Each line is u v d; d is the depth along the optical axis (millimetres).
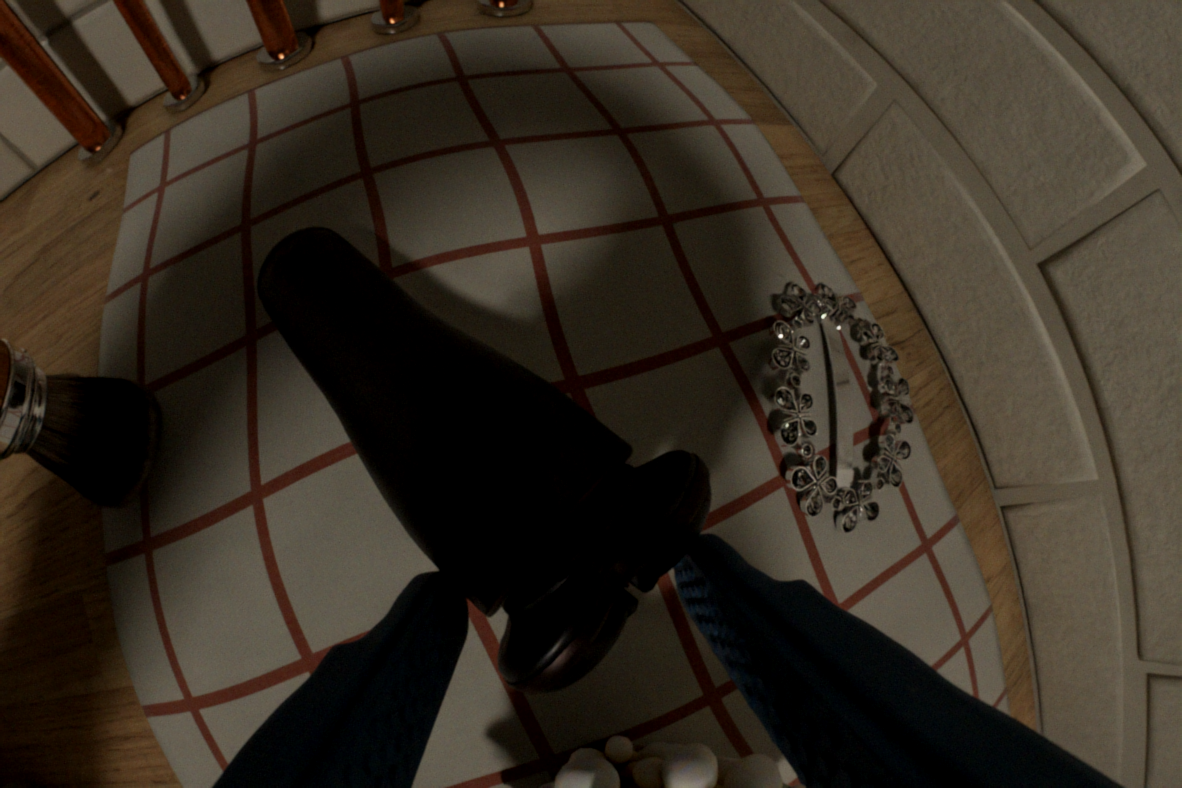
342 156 154
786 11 182
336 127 158
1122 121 64
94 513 92
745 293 166
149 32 100
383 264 142
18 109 78
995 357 155
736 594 62
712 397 149
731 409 149
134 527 95
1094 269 96
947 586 145
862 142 184
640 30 219
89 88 108
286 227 140
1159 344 76
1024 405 145
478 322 142
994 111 112
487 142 167
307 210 143
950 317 175
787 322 166
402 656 52
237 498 110
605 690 115
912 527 150
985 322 156
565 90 187
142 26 94
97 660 75
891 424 149
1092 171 83
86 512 91
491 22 201
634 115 188
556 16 213
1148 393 83
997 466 166
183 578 97
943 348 184
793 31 186
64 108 91
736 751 114
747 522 139
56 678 64
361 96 166
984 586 149
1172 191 56
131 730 71
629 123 186
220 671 91
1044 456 138
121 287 116
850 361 167
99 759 60
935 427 169
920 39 124
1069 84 76
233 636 96
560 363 143
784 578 135
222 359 121
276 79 162
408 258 145
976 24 97
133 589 89
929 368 179
